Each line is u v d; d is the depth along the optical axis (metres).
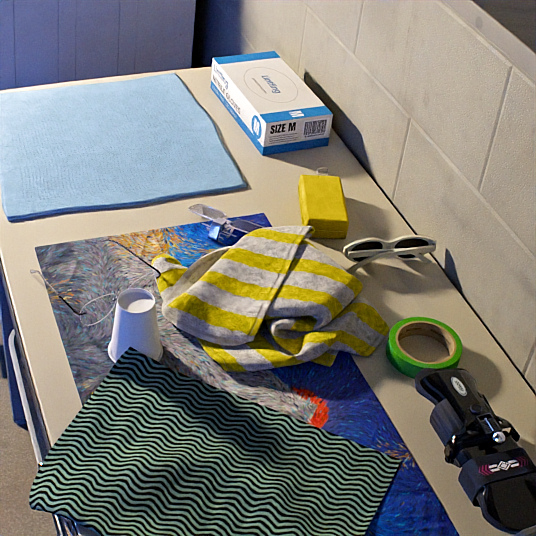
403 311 1.349
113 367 1.195
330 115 1.623
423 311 1.353
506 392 1.242
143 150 1.591
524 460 1.085
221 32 2.210
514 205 1.240
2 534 1.962
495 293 1.316
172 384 1.195
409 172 1.492
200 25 2.347
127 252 1.387
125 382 1.189
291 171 1.591
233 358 1.221
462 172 1.349
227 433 1.142
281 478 1.092
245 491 1.071
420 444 1.160
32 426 1.686
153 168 1.553
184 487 1.064
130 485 1.058
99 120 1.652
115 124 1.647
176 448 1.111
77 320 1.268
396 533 1.052
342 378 1.235
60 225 1.422
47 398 1.158
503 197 1.262
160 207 1.480
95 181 1.511
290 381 1.222
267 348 1.241
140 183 1.518
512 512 1.038
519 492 1.056
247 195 1.527
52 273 1.335
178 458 1.091
